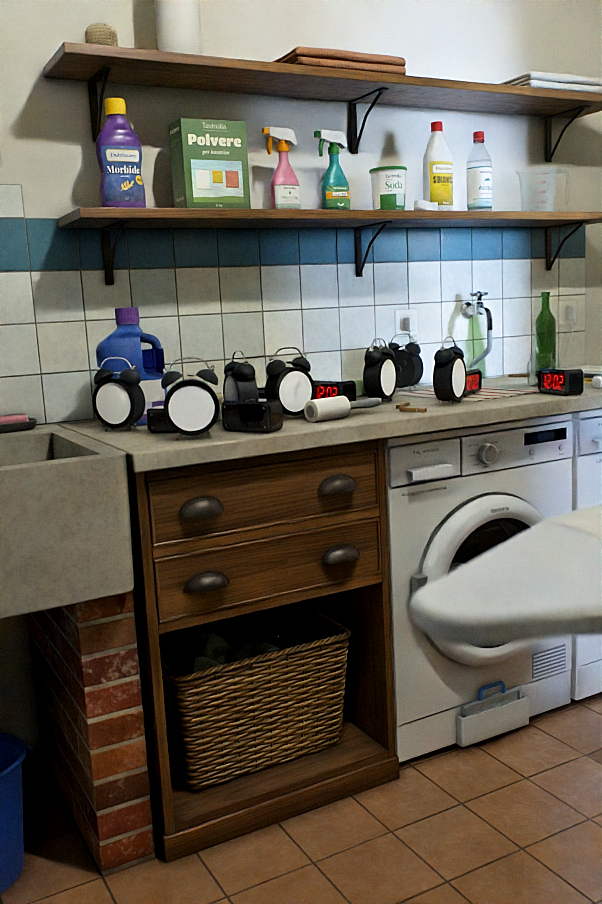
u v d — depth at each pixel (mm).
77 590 1649
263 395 2151
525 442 2218
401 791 2063
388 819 1954
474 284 2828
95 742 1763
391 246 2656
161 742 1801
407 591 2101
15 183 2118
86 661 1732
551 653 2365
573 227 3003
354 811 1991
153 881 1783
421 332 2750
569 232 2997
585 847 1821
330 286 2571
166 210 2078
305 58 2201
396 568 2076
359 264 2603
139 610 1794
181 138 2137
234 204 2222
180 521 1759
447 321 2794
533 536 1013
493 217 2554
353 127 2535
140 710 1803
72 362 2234
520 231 2892
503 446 2185
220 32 2317
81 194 2196
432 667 2169
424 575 2089
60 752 2069
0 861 1756
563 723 2351
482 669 2252
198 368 2402
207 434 1808
